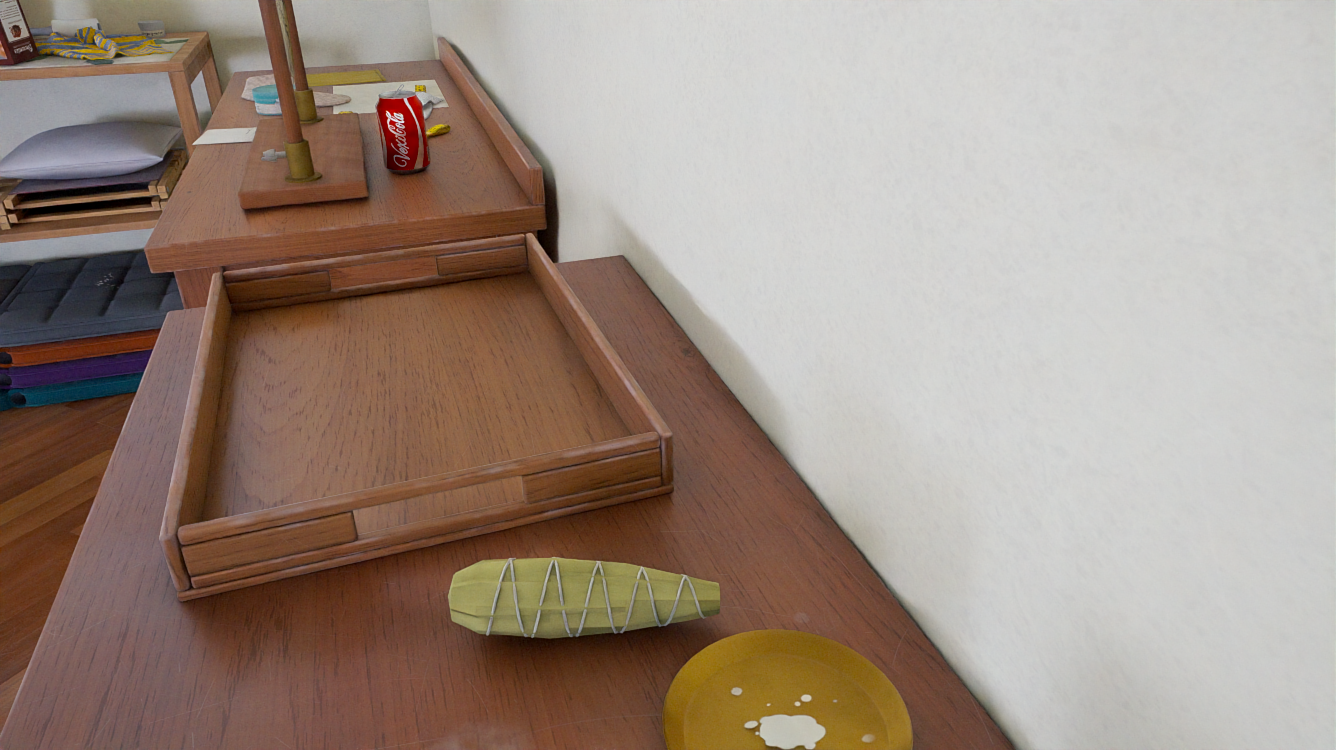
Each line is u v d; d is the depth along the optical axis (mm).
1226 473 274
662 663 439
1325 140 231
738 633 455
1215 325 270
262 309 802
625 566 452
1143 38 279
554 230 1305
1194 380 280
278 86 1202
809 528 528
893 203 427
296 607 478
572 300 718
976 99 358
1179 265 279
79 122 2648
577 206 1124
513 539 524
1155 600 309
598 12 886
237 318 786
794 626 459
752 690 418
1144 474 305
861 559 503
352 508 492
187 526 471
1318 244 237
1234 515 274
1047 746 379
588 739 401
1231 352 266
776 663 432
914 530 455
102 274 2616
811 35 479
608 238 992
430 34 2819
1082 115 307
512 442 604
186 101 2205
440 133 1596
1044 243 334
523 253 858
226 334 744
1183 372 283
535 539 523
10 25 2109
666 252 791
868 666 421
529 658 443
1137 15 280
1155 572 307
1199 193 268
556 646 450
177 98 2197
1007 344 363
